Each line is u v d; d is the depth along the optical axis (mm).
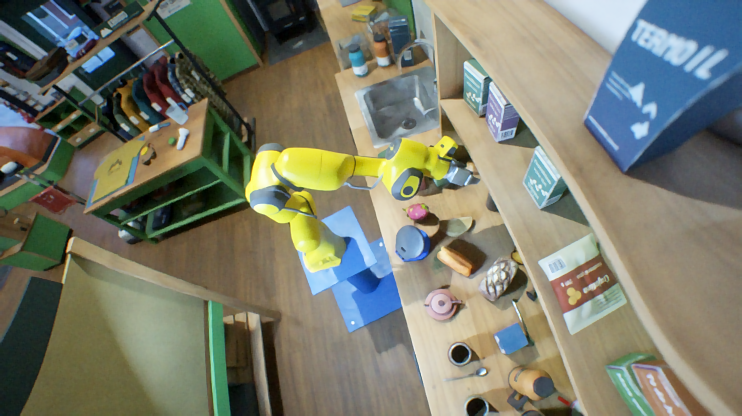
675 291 266
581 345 547
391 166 824
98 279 907
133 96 2182
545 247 671
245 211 2719
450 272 1105
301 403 1821
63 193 2077
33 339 647
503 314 979
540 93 444
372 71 1763
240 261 2481
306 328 2060
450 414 879
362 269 1333
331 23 2284
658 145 298
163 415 942
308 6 4093
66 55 1947
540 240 682
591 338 546
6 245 2865
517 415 812
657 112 259
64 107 4263
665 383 376
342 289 2109
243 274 2413
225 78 4001
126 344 924
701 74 214
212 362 1315
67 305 762
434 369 964
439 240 1175
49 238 3192
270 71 3713
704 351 239
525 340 836
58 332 709
